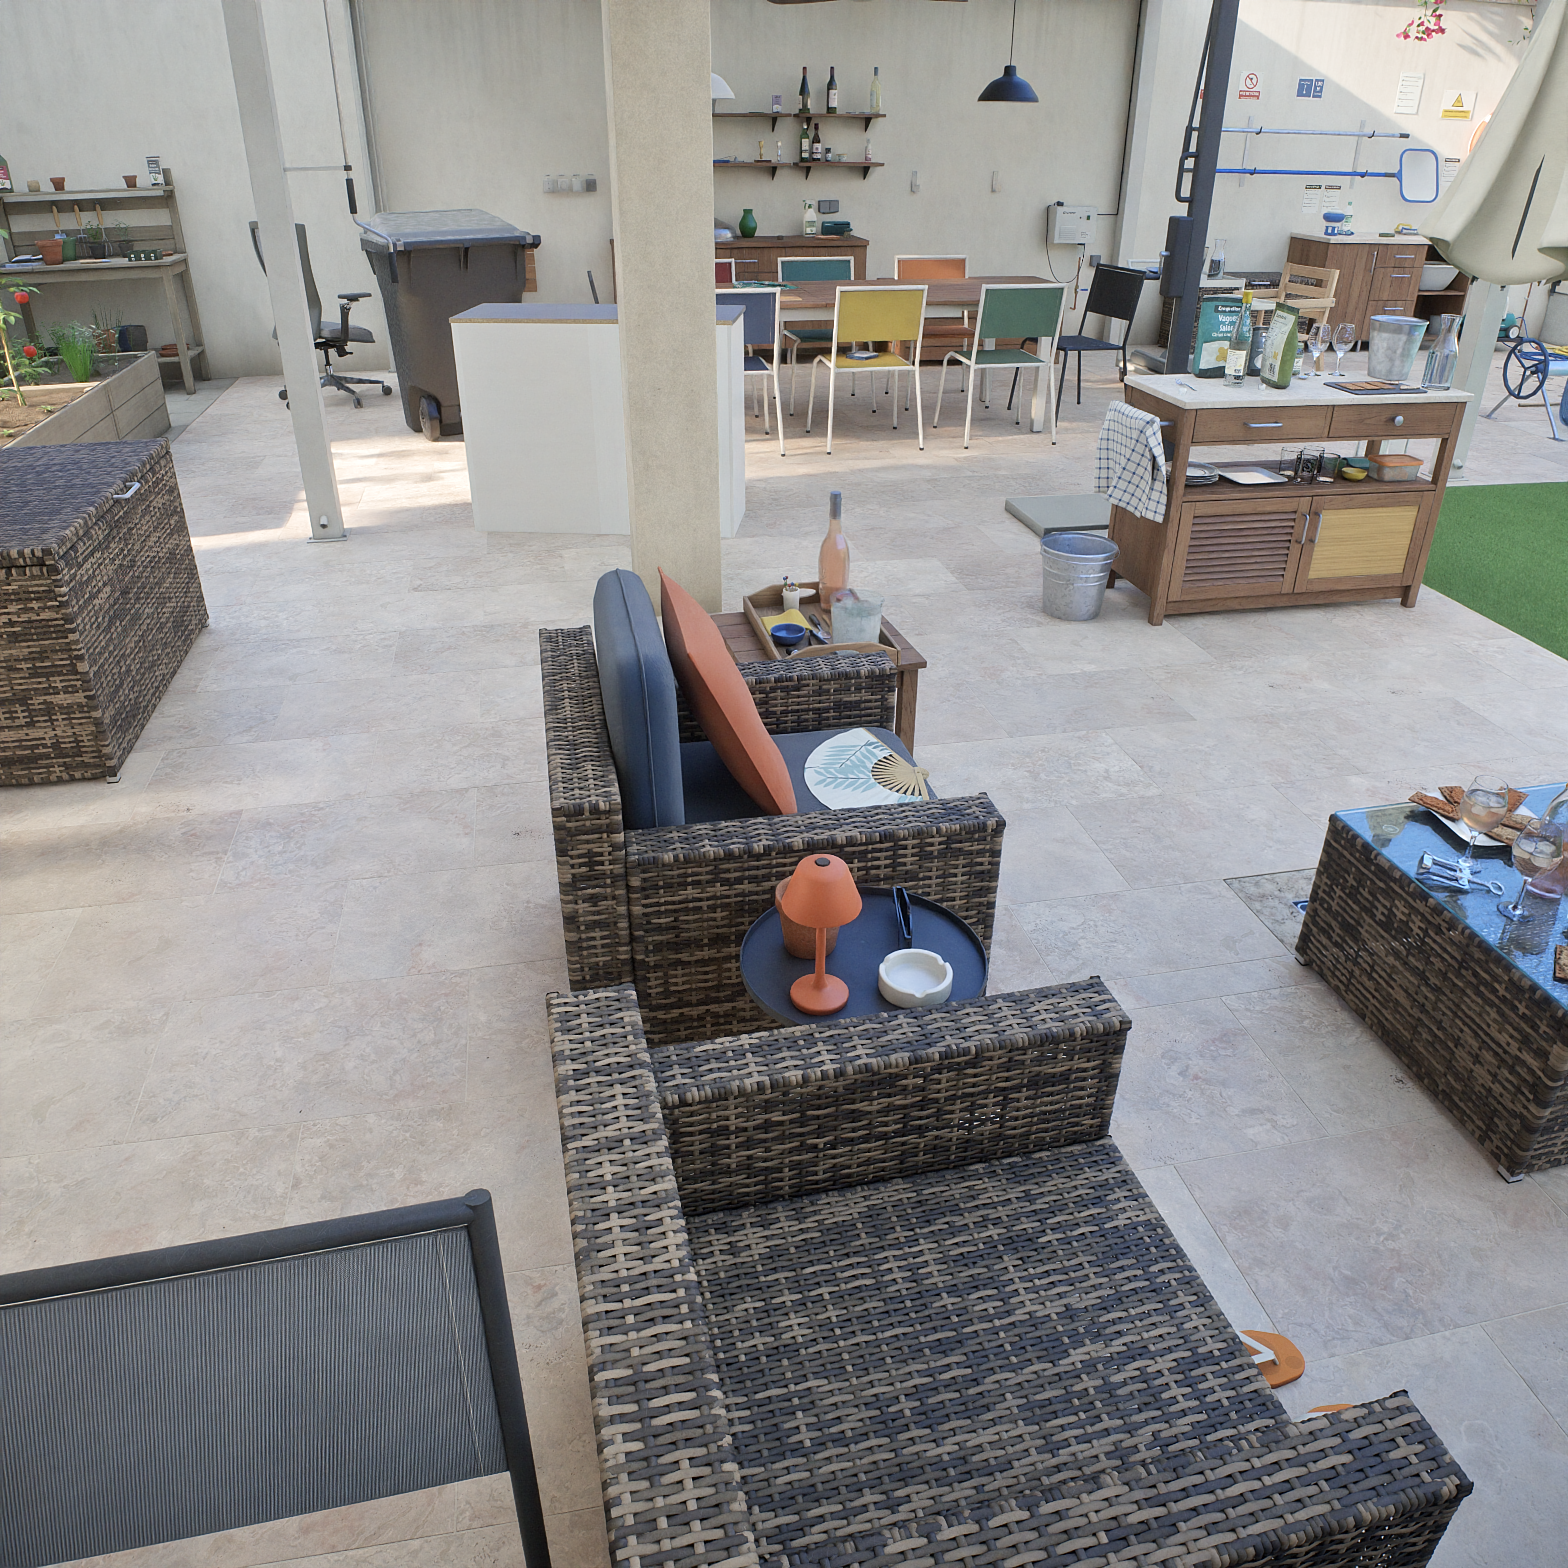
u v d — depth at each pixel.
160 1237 1.938
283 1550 1.502
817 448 6.609
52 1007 2.445
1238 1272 1.888
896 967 1.819
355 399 7.540
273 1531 1.523
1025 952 2.626
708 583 4.358
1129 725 3.607
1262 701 3.760
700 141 3.657
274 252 4.605
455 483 5.982
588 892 1.953
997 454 6.511
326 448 4.997
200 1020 2.415
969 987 1.797
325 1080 2.268
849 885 1.657
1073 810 3.164
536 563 4.901
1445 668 3.998
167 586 3.869
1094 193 9.147
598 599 2.253
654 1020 2.107
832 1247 1.525
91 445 3.905
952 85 8.584
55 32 7.362
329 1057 2.324
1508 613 4.457
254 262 8.240
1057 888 2.844
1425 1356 1.748
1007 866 2.928
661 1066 1.520
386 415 7.383
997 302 6.266
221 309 8.339
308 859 2.947
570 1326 1.804
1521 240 4.814
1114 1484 1.044
